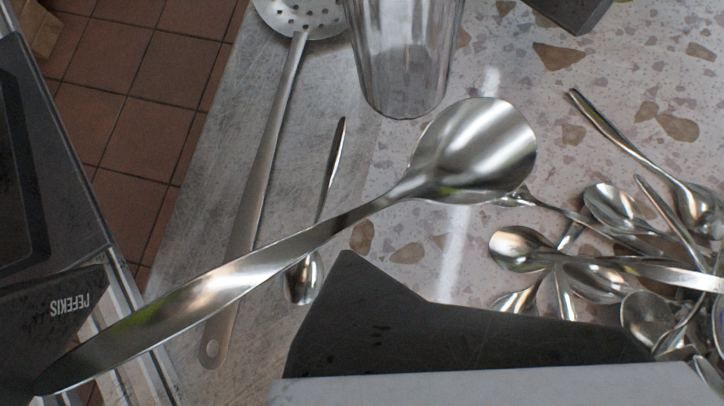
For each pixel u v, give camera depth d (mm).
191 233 294
